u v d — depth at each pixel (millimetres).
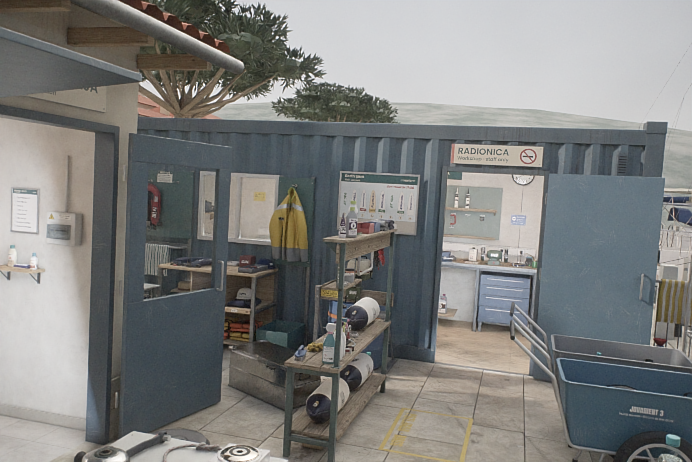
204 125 7038
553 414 5091
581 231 5787
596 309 5747
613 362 4298
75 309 4215
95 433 4036
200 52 3653
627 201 5593
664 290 6282
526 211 8375
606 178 5670
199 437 3142
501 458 4165
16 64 1930
